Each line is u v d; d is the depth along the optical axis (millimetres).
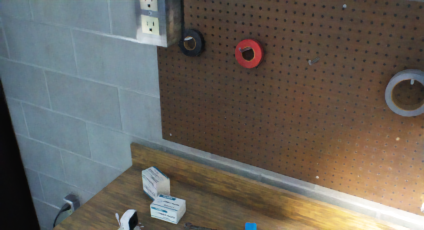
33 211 2332
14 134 2088
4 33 1792
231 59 1283
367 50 1080
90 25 1532
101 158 1847
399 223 1286
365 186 1256
